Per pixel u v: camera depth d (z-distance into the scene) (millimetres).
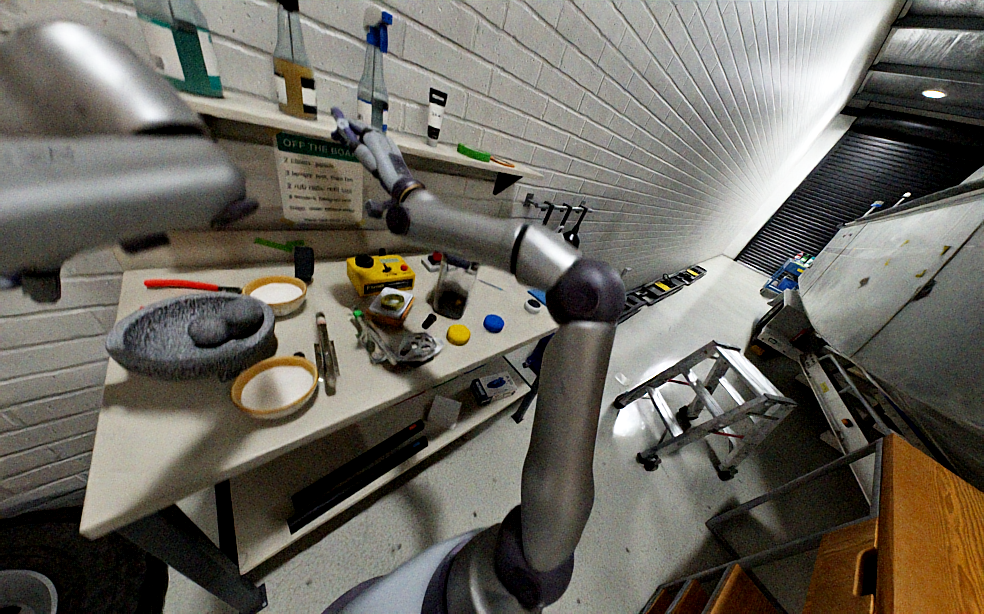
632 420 1962
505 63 915
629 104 1459
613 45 1157
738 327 4205
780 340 3145
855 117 7118
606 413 1937
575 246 1717
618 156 1692
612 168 1730
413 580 439
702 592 1029
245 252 753
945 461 1539
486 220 351
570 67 1087
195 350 497
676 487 1639
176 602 807
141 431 416
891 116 6485
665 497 1565
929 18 4391
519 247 318
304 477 898
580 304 290
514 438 1564
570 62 1073
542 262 309
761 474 1936
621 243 2636
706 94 1938
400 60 734
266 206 737
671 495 1587
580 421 312
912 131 6346
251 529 770
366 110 663
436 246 383
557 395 315
